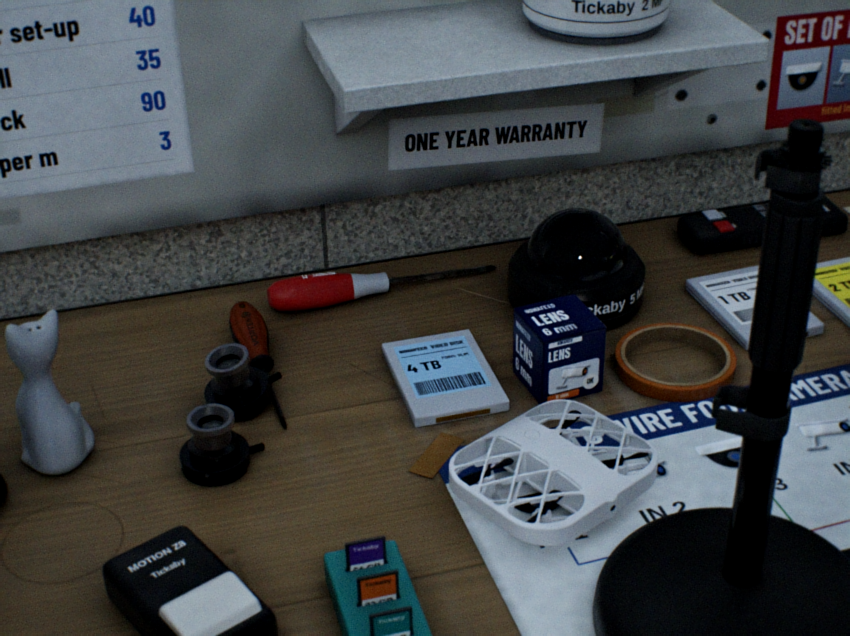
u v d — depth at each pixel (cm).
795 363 62.1
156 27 95.3
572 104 108.1
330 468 86.3
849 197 119.0
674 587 70.7
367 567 74.8
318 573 77.6
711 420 89.7
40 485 85.3
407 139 105.5
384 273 105.3
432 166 107.4
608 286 98.5
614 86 108.3
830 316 101.2
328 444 88.6
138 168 100.4
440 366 94.7
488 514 78.3
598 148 110.9
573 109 108.3
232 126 100.9
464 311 103.1
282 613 74.7
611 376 94.8
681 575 71.4
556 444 81.2
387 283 104.9
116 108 97.5
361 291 104.3
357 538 80.2
